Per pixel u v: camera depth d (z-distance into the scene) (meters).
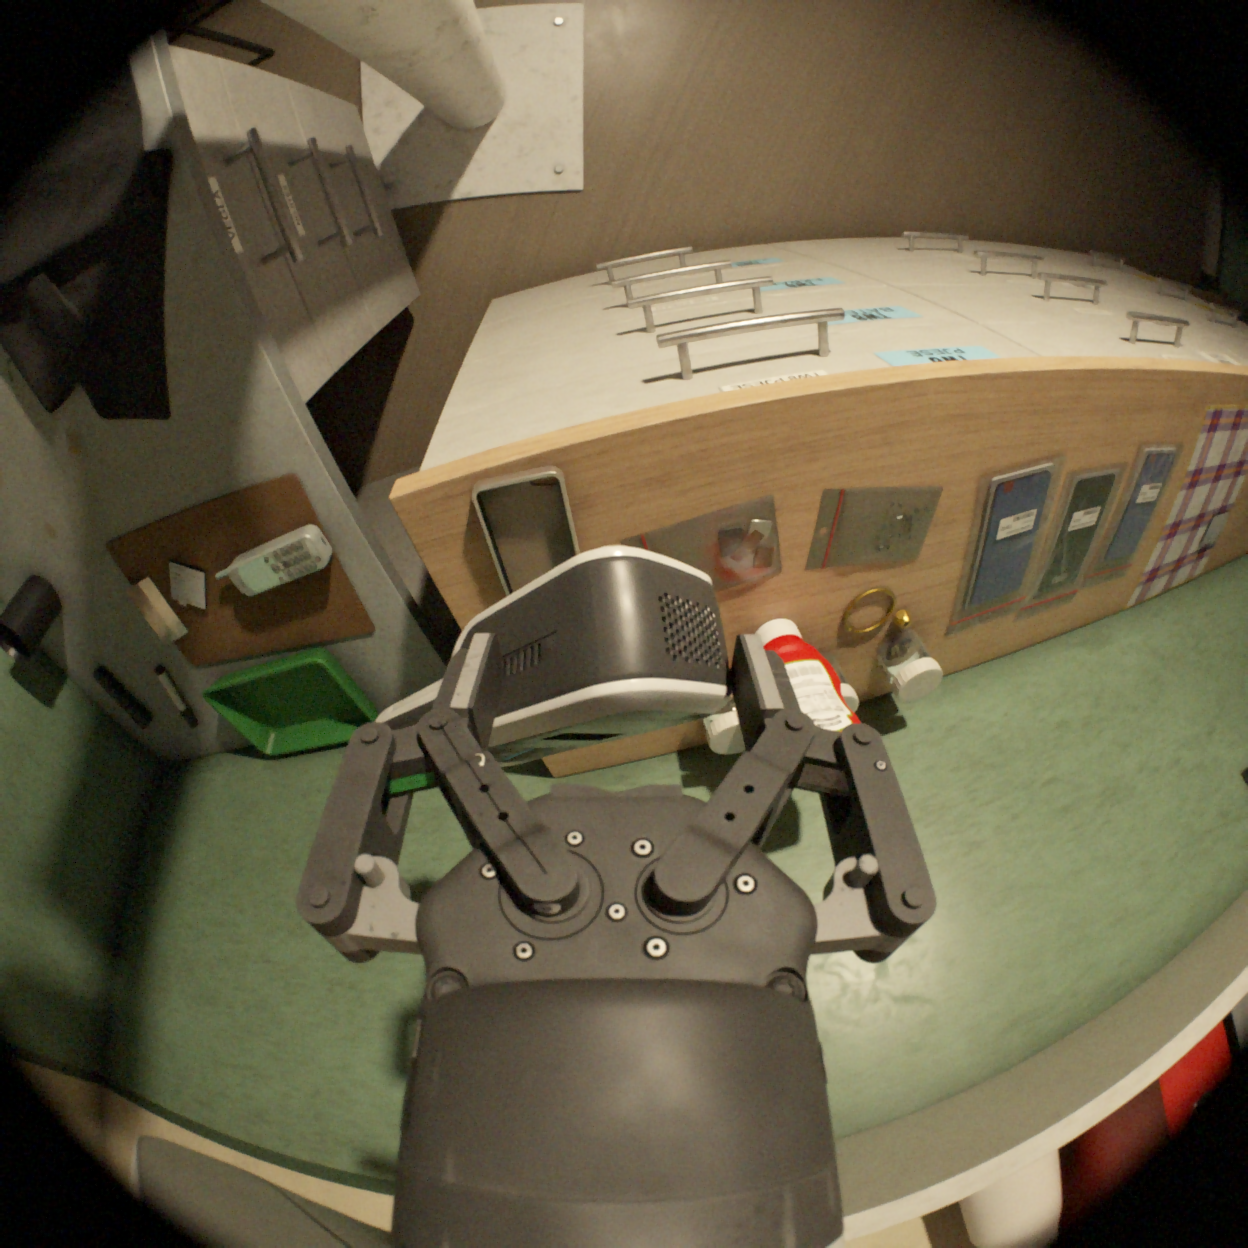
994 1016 0.327
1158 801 0.395
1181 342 0.403
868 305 0.521
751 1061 0.055
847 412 0.338
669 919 0.093
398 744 0.135
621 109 0.759
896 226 0.964
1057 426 0.354
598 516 0.377
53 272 0.225
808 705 0.405
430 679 0.693
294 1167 0.299
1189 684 0.467
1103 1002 0.286
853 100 0.734
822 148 0.830
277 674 0.642
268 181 0.324
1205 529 0.481
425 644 0.646
